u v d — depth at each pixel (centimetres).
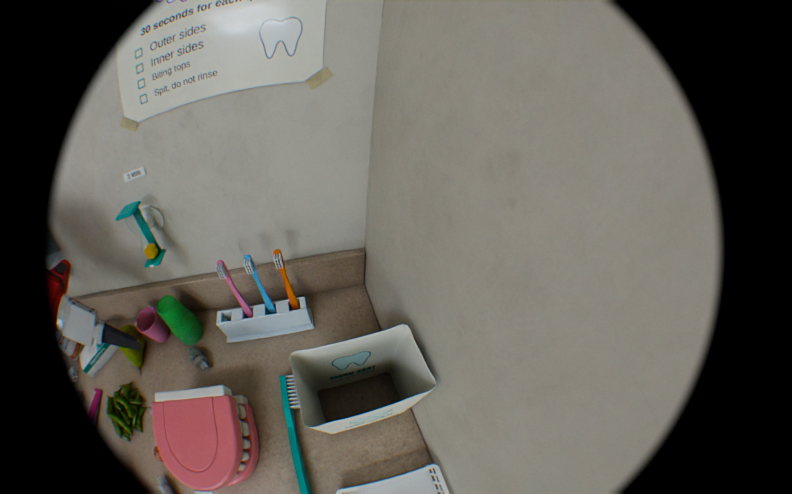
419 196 21.2
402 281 29.3
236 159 27.3
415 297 26.0
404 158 22.8
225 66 18.0
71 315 10.1
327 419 31.2
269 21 16.2
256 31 16.5
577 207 7.4
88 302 24.6
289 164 31.0
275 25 16.8
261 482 20.7
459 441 19.1
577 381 7.5
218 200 30.1
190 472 13.4
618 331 5.8
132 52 9.2
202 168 25.8
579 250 7.6
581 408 6.9
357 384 36.5
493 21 7.8
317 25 18.6
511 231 11.5
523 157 9.6
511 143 10.1
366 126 30.9
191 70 16.1
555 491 6.5
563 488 6.1
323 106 26.9
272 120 25.7
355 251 46.3
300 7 16.1
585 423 6.5
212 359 34.6
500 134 10.6
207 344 36.5
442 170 16.8
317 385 33.0
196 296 38.4
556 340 9.0
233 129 24.3
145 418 20.5
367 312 47.7
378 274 40.2
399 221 27.0
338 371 30.5
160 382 27.3
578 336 7.7
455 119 13.9
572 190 7.5
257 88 21.9
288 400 30.6
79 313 11.6
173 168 23.5
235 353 36.7
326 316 46.0
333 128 29.6
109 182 18.2
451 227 17.1
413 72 17.1
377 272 40.6
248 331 38.8
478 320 15.4
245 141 26.1
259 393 32.3
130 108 14.2
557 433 8.0
